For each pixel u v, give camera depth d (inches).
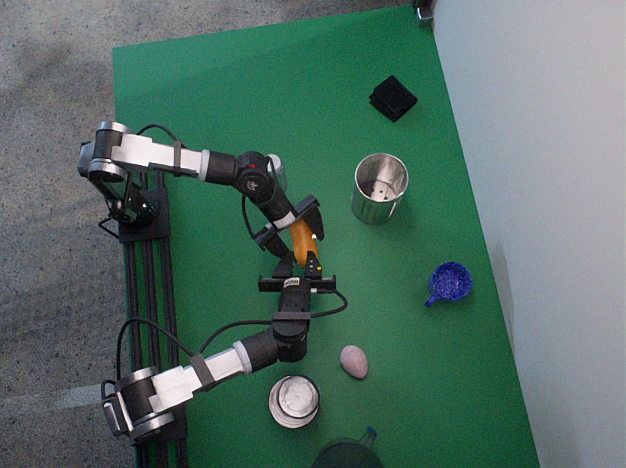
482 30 43.46
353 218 51.61
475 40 45.31
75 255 85.00
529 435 46.04
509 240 44.61
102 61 94.48
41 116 91.79
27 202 87.59
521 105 38.44
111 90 92.87
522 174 40.07
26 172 89.03
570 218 33.89
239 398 47.34
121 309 82.53
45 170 89.06
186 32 95.73
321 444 46.18
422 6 56.85
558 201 35.13
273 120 54.59
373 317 49.03
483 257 50.33
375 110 54.67
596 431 34.66
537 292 40.60
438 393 47.12
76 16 97.14
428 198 52.01
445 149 53.36
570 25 30.48
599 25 27.76
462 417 46.54
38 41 95.87
